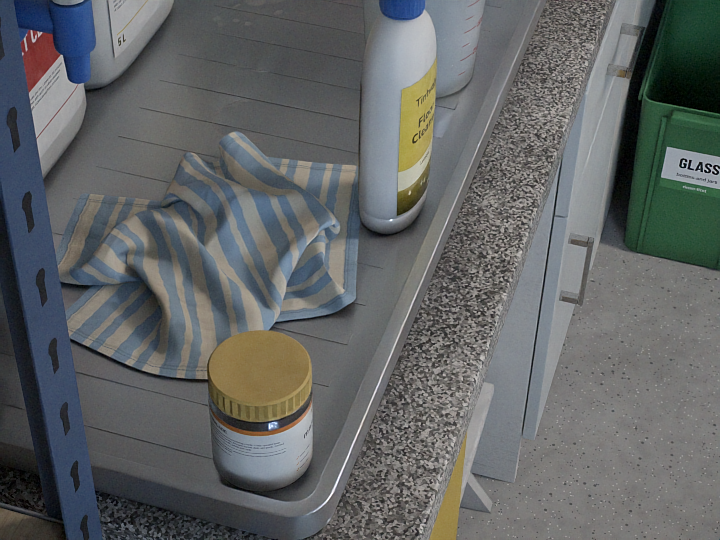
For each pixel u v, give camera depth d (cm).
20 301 77.2
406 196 114.7
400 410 104.0
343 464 96.2
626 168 270.6
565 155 172.7
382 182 113.0
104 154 124.5
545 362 196.2
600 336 237.5
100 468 95.6
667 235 247.9
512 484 214.2
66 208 119.1
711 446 220.4
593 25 141.9
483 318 111.1
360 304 111.3
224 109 129.7
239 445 94.0
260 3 142.8
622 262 251.1
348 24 140.2
